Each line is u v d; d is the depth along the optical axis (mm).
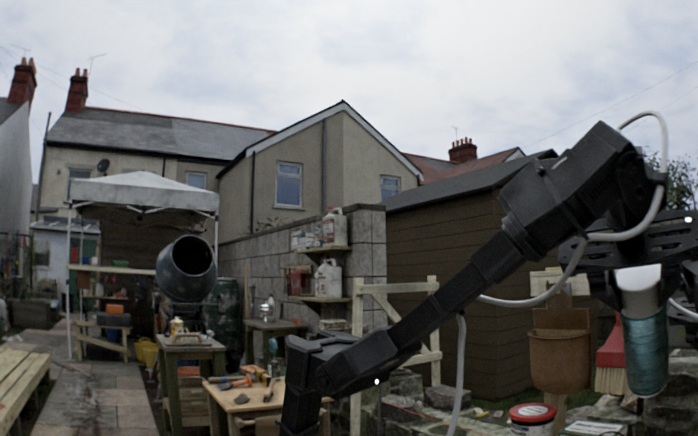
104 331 6082
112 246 6421
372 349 350
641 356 412
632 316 402
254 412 1786
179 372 3382
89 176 12353
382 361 345
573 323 882
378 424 1779
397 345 355
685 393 764
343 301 2836
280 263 4019
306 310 3474
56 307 7014
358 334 1985
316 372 360
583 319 860
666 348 407
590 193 289
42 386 2814
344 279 2995
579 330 864
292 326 3248
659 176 277
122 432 2269
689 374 769
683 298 550
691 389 751
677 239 312
